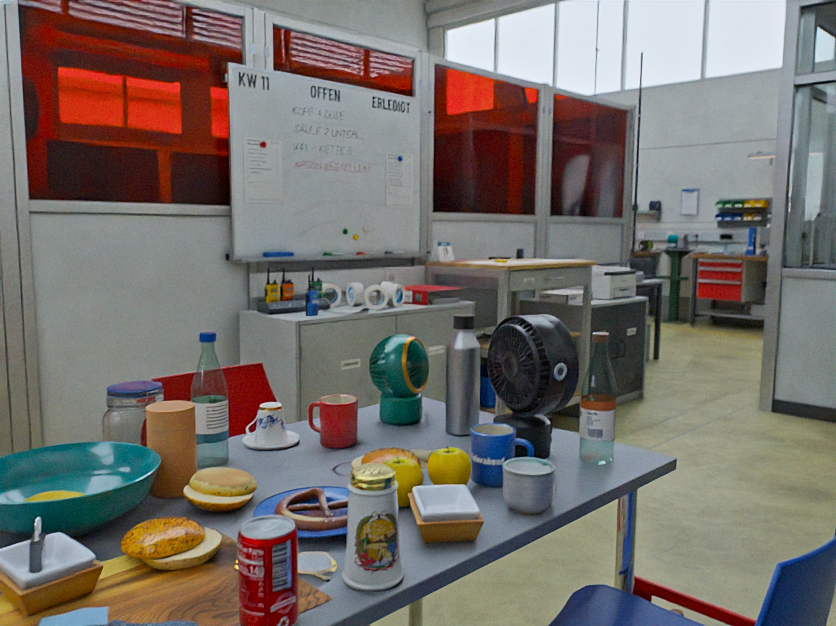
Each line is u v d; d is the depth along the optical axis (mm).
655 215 9733
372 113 3798
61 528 998
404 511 1165
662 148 9693
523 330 1399
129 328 3041
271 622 797
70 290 2858
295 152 3478
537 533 1117
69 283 2853
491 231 4680
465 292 4552
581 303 4590
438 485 1146
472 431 1286
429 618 2200
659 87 9703
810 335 4547
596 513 3025
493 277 3851
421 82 4086
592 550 2675
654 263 7205
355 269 3799
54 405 2855
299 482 1294
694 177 9416
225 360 3380
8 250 2672
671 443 4029
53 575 853
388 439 1562
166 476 1208
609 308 4685
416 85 4065
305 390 3072
